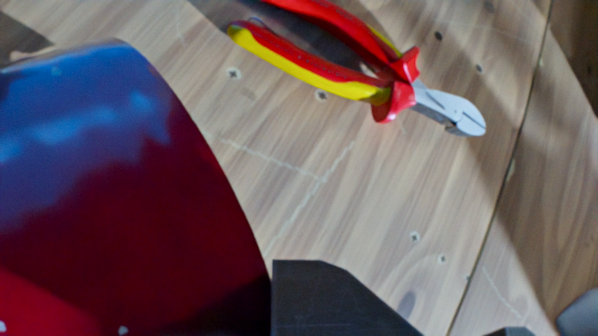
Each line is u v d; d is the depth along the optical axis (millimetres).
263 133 213
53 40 173
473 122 256
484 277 270
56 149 74
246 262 87
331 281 87
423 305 243
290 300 79
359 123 241
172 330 80
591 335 297
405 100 231
